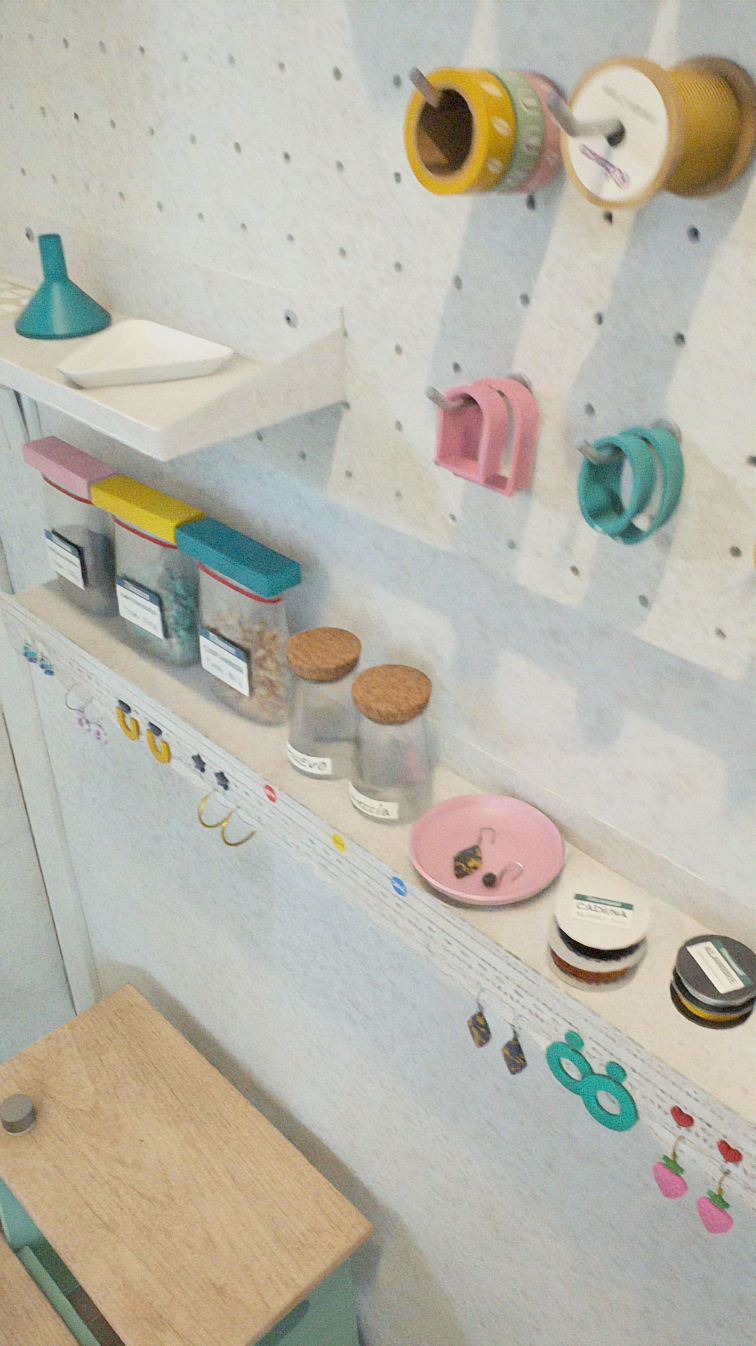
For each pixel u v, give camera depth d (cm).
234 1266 100.8
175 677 81.4
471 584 64.0
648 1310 81.0
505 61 46.1
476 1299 101.5
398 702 63.7
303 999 103.0
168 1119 113.1
